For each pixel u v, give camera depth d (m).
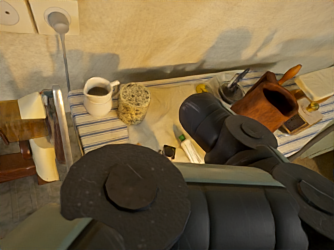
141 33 0.618
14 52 0.529
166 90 0.665
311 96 0.698
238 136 0.067
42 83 0.638
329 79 0.757
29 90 0.643
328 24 1.010
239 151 0.067
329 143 1.712
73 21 0.499
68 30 0.478
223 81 0.769
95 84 0.513
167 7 0.579
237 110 0.577
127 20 0.565
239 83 0.789
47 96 0.293
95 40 0.579
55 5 0.459
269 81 0.551
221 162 0.073
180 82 0.703
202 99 0.081
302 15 0.864
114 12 0.533
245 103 0.556
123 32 0.592
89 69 0.659
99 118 0.552
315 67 1.415
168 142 0.578
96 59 0.636
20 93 0.641
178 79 0.707
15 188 0.437
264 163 0.061
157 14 0.585
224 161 0.072
